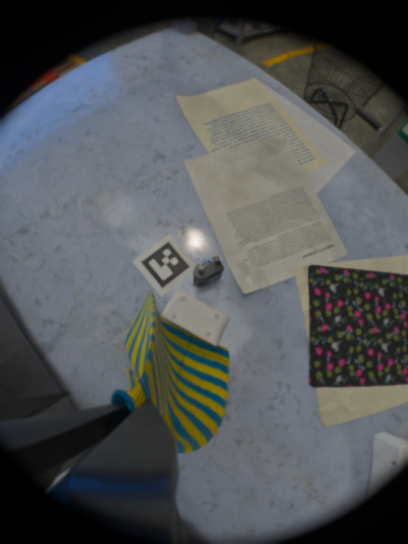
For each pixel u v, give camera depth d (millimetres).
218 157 434
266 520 304
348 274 396
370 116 619
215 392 318
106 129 438
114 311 362
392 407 352
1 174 405
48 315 354
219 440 330
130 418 74
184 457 321
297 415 343
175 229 398
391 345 373
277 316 375
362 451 334
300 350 366
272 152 444
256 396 347
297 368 359
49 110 445
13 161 412
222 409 312
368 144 1630
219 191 418
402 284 399
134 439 55
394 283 399
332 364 361
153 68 486
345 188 439
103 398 333
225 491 313
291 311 378
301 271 392
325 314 378
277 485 318
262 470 323
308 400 349
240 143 445
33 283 363
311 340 367
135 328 335
